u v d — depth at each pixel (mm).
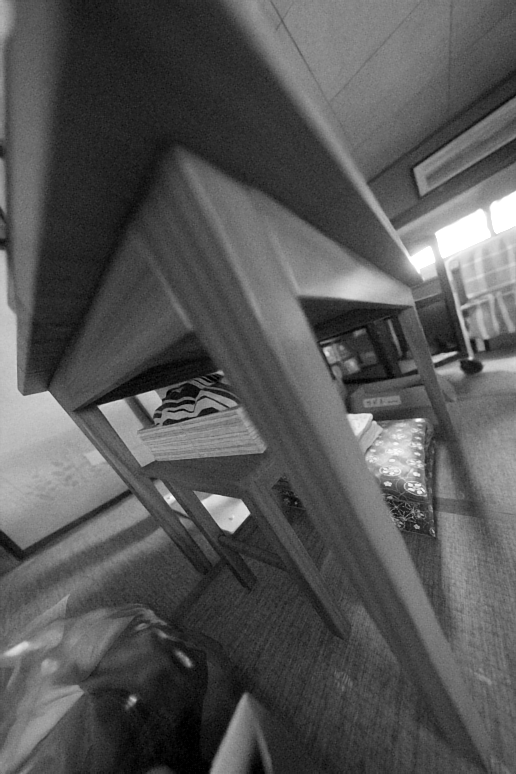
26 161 83
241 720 174
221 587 517
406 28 1208
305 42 1134
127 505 1138
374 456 588
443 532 477
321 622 390
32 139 75
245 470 259
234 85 75
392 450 596
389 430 714
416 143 2029
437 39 1302
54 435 1093
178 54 64
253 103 81
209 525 446
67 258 126
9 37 61
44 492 1030
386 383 1177
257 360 113
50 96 64
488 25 1314
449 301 1305
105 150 81
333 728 279
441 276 1267
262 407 129
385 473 511
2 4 788
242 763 166
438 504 550
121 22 56
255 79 75
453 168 1979
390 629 179
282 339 108
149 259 118
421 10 1156
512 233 1283
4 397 1001
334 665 333
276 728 188
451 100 1717
